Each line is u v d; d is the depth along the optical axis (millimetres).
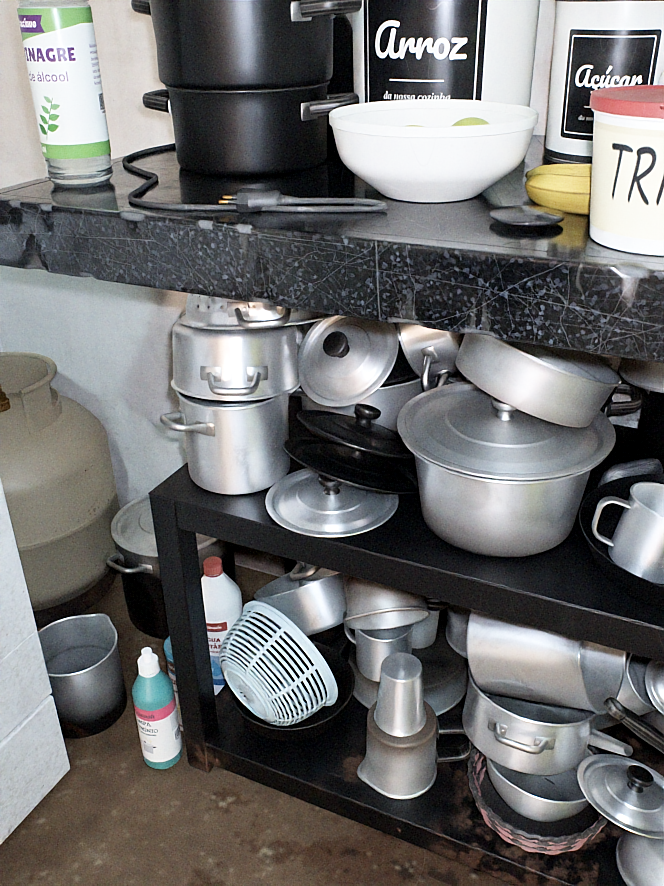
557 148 982
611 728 1303
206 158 925
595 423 985
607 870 1095
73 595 1624
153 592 1539
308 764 1251
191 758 1323
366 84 988
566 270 633
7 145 1566
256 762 1256
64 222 821
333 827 1236
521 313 663
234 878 1168
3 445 1479
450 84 938
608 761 1173
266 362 1017
